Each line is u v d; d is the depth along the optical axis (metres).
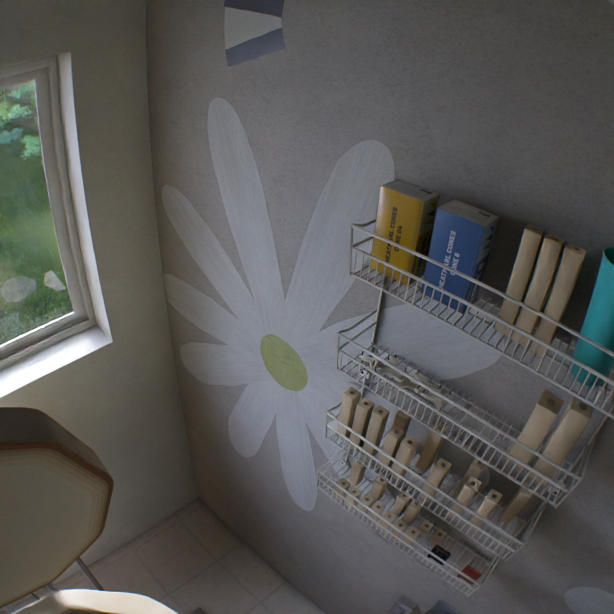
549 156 0.477
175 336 1.557
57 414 1.345
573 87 0.409
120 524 1.819
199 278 1.270
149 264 1.392
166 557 1.868
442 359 0.741
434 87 0.564
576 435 0.482
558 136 0.456
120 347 1.441
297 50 0.713
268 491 1.495
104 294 1.312
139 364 1.533
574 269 0.436
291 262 0.949
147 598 0.888
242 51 0.808
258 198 0.949
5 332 3.247
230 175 0.990
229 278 1.151
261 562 1.879
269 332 1.107
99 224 1.201
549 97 0.442
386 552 1.094
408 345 0.790
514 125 0.498
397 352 0.816
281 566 1.751
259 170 0.913
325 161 0.775
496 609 0.824
